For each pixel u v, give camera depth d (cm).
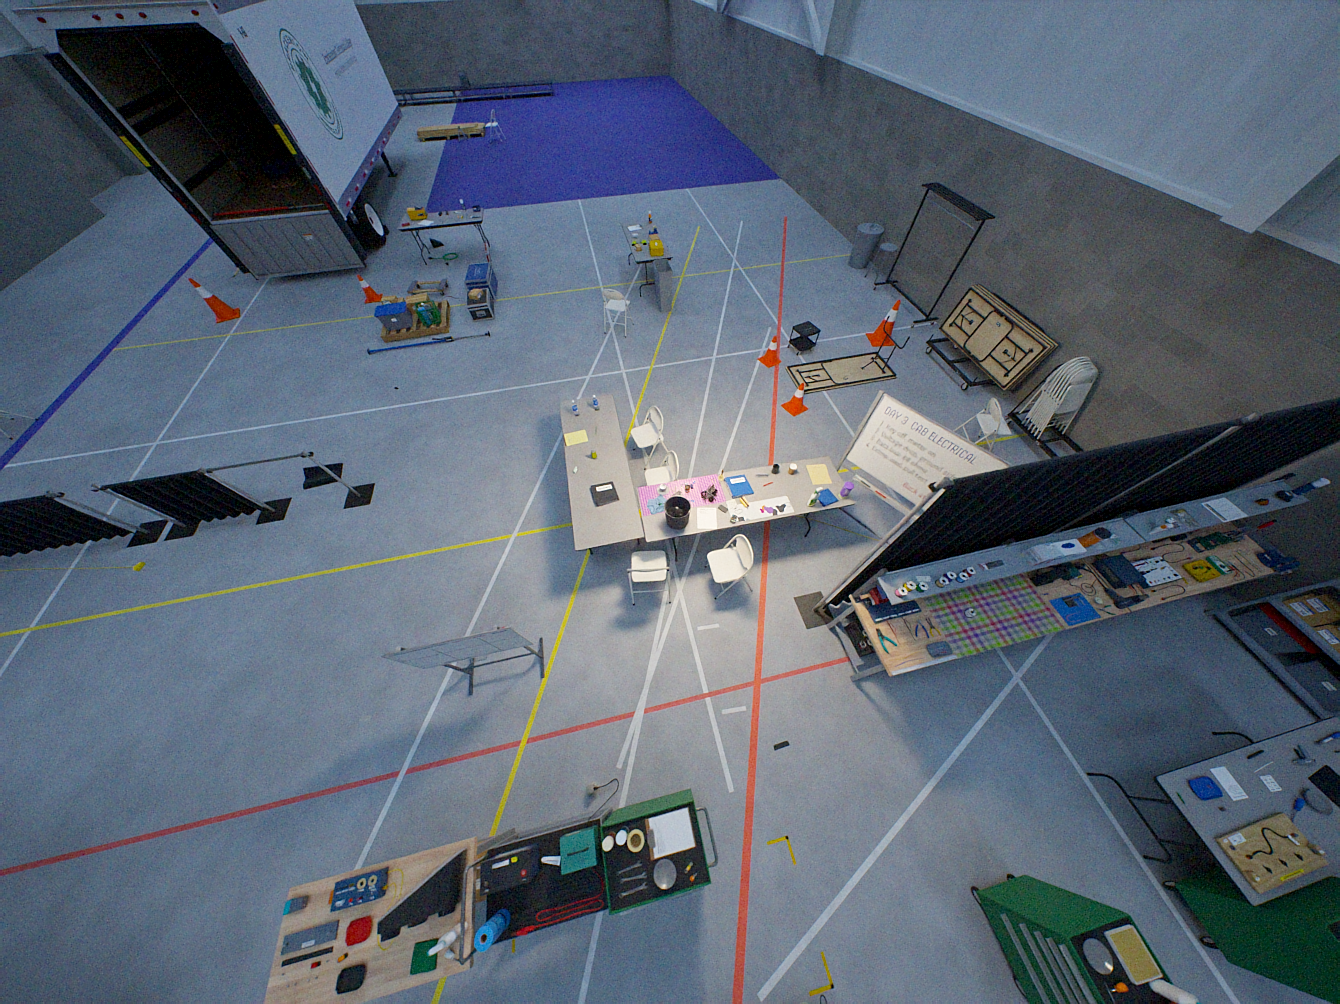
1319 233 340.7
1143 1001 207.8
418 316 696.7
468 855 250.6
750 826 323.9
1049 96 505.6
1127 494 317.1
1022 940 253.6
